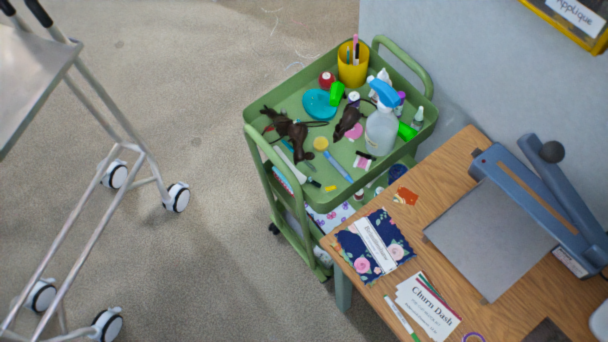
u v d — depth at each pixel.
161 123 2.137
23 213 1.991
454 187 1.106
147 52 2.317
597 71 0.808
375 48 1.264
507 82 1.006
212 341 1.725
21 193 2.031
